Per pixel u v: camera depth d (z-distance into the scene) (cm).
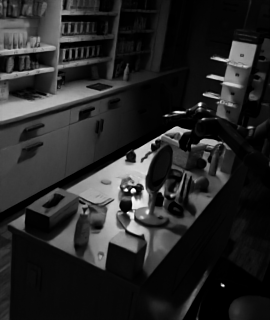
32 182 345.2
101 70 452.8
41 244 157.5
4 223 325.0
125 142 487.1
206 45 583.3
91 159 425.0
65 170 386.4
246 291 249.5
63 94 372.1
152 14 508.9
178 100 609.2
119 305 147.0
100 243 160.1
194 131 178.4
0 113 300.7
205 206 200.0
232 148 167.0
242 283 296.1
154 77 499.6
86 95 379.7
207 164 250.4
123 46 460.7
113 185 207.4
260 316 169.5
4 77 308.6
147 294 153.2
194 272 228.8
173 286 189.3
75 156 394.7
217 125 172.0
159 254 158.7
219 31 569.3
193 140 192.1
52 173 368.1
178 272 188.3
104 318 152.5
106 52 443.5
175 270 183.7
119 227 172.4
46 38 354.2
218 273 303.1
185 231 176.6
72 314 160.3
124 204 180.1
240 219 382.7
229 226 301.8
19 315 176.8
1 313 240.3
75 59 386.7
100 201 189.1
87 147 410.1
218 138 178.2
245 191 440.7
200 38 585.8
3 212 335.1
